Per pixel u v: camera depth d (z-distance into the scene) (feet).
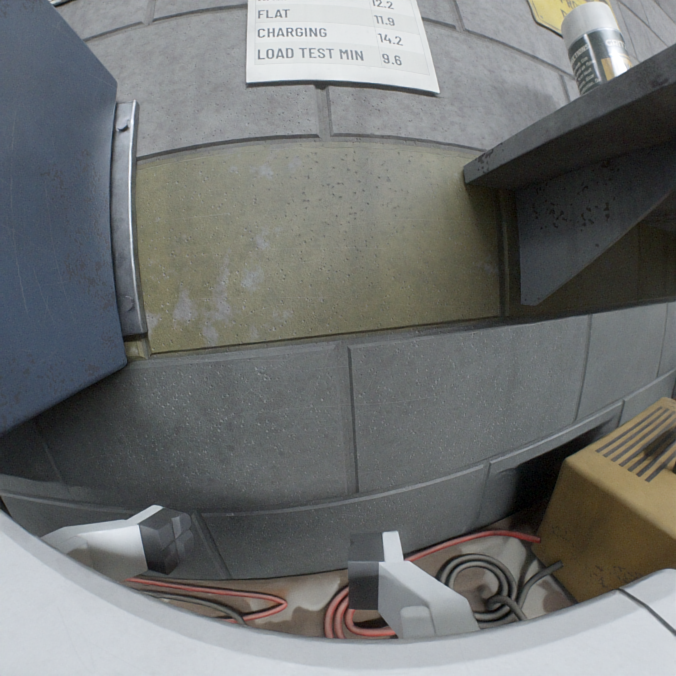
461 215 0.847
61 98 0.347
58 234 0.428
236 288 0.780
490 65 0.758
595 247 0.573
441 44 0.719
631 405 1.265
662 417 0.777
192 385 0.810
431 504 1.048
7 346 0.296
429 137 0.785
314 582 0.967
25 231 0.333
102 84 0.471
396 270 0.845
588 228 0.584
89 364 0.529
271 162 0.730
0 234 0.275
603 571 0.503
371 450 0.943
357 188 0.783
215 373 0.816
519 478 1.132
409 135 0.775
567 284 0.974
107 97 0.509
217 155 0.701
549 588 0.691
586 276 0.991
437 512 1.066
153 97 0.620
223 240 0.750
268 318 0.810
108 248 0.629
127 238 0.662
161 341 0.768
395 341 0.892
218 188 0.719
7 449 0.713
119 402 0.778
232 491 0.895
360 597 0.172
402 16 0.659
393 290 0.854
